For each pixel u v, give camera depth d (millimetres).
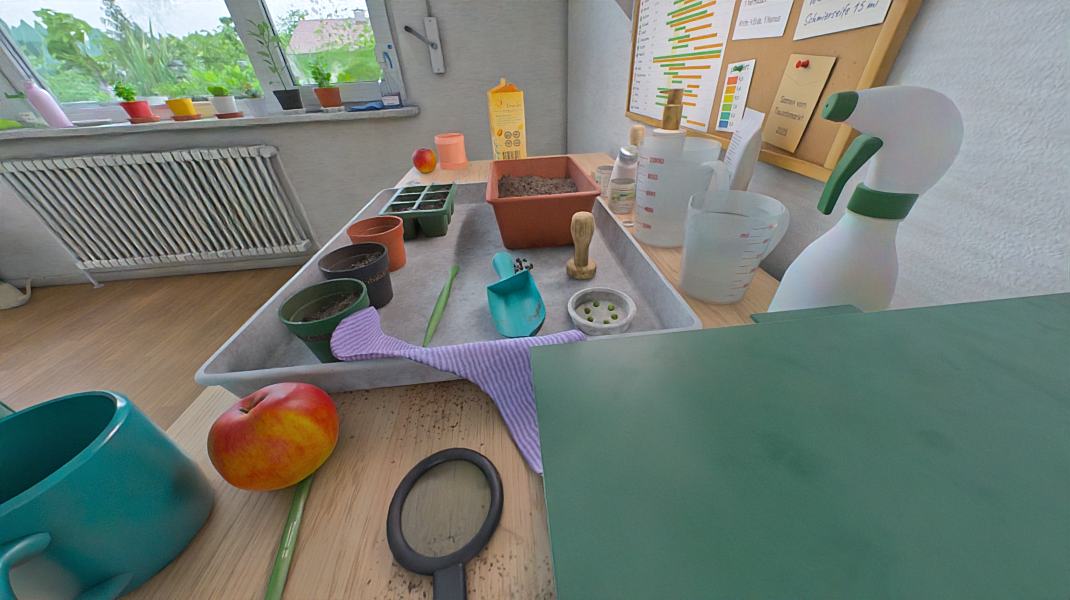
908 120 206
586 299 391
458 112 1775
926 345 143
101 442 164
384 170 1899
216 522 216
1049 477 97
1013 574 80
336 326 293
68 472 152
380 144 1823
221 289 1938
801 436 111
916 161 214
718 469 103
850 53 325
